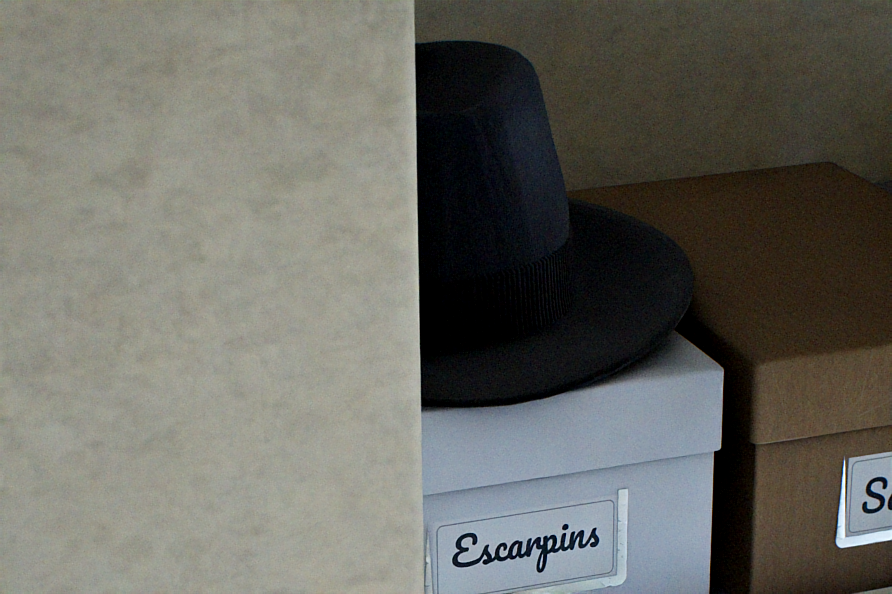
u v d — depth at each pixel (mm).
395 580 681
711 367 1072
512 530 1070
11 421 627
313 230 634
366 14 616
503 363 1080
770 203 1323
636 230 1225
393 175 635
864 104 1464
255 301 637
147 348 632
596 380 1052
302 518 665
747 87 1434
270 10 608
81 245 616
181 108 611
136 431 640
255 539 664
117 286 623
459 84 1150
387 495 670
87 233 615
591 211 1260
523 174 1091
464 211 1073
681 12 1401
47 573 647
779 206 1317
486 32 1366
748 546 1120
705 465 1091
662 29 1401
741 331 1118
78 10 593
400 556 679
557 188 1126
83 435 635
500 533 1069
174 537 655
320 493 664
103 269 620
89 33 596
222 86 612
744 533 1123
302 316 642
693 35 1409
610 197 1343
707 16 1408
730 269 1211
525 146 1097
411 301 650
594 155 1417
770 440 1094
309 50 615
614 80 1404
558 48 1384
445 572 1067
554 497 1071
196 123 613
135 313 627
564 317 1129
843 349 1091
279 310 640
